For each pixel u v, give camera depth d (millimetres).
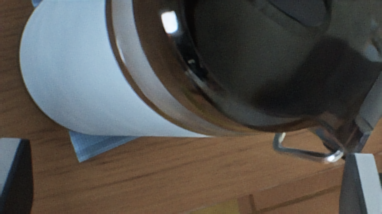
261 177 507
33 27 396
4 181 205
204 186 491
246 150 503
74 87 335
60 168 455
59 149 454
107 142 465
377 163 1430
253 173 505
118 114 313
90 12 283
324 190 1386
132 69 257
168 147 482
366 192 218
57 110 398
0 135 441
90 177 462
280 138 301
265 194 1336
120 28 253
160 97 254
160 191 479
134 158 473
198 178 490
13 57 444
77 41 304
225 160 497
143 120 296
